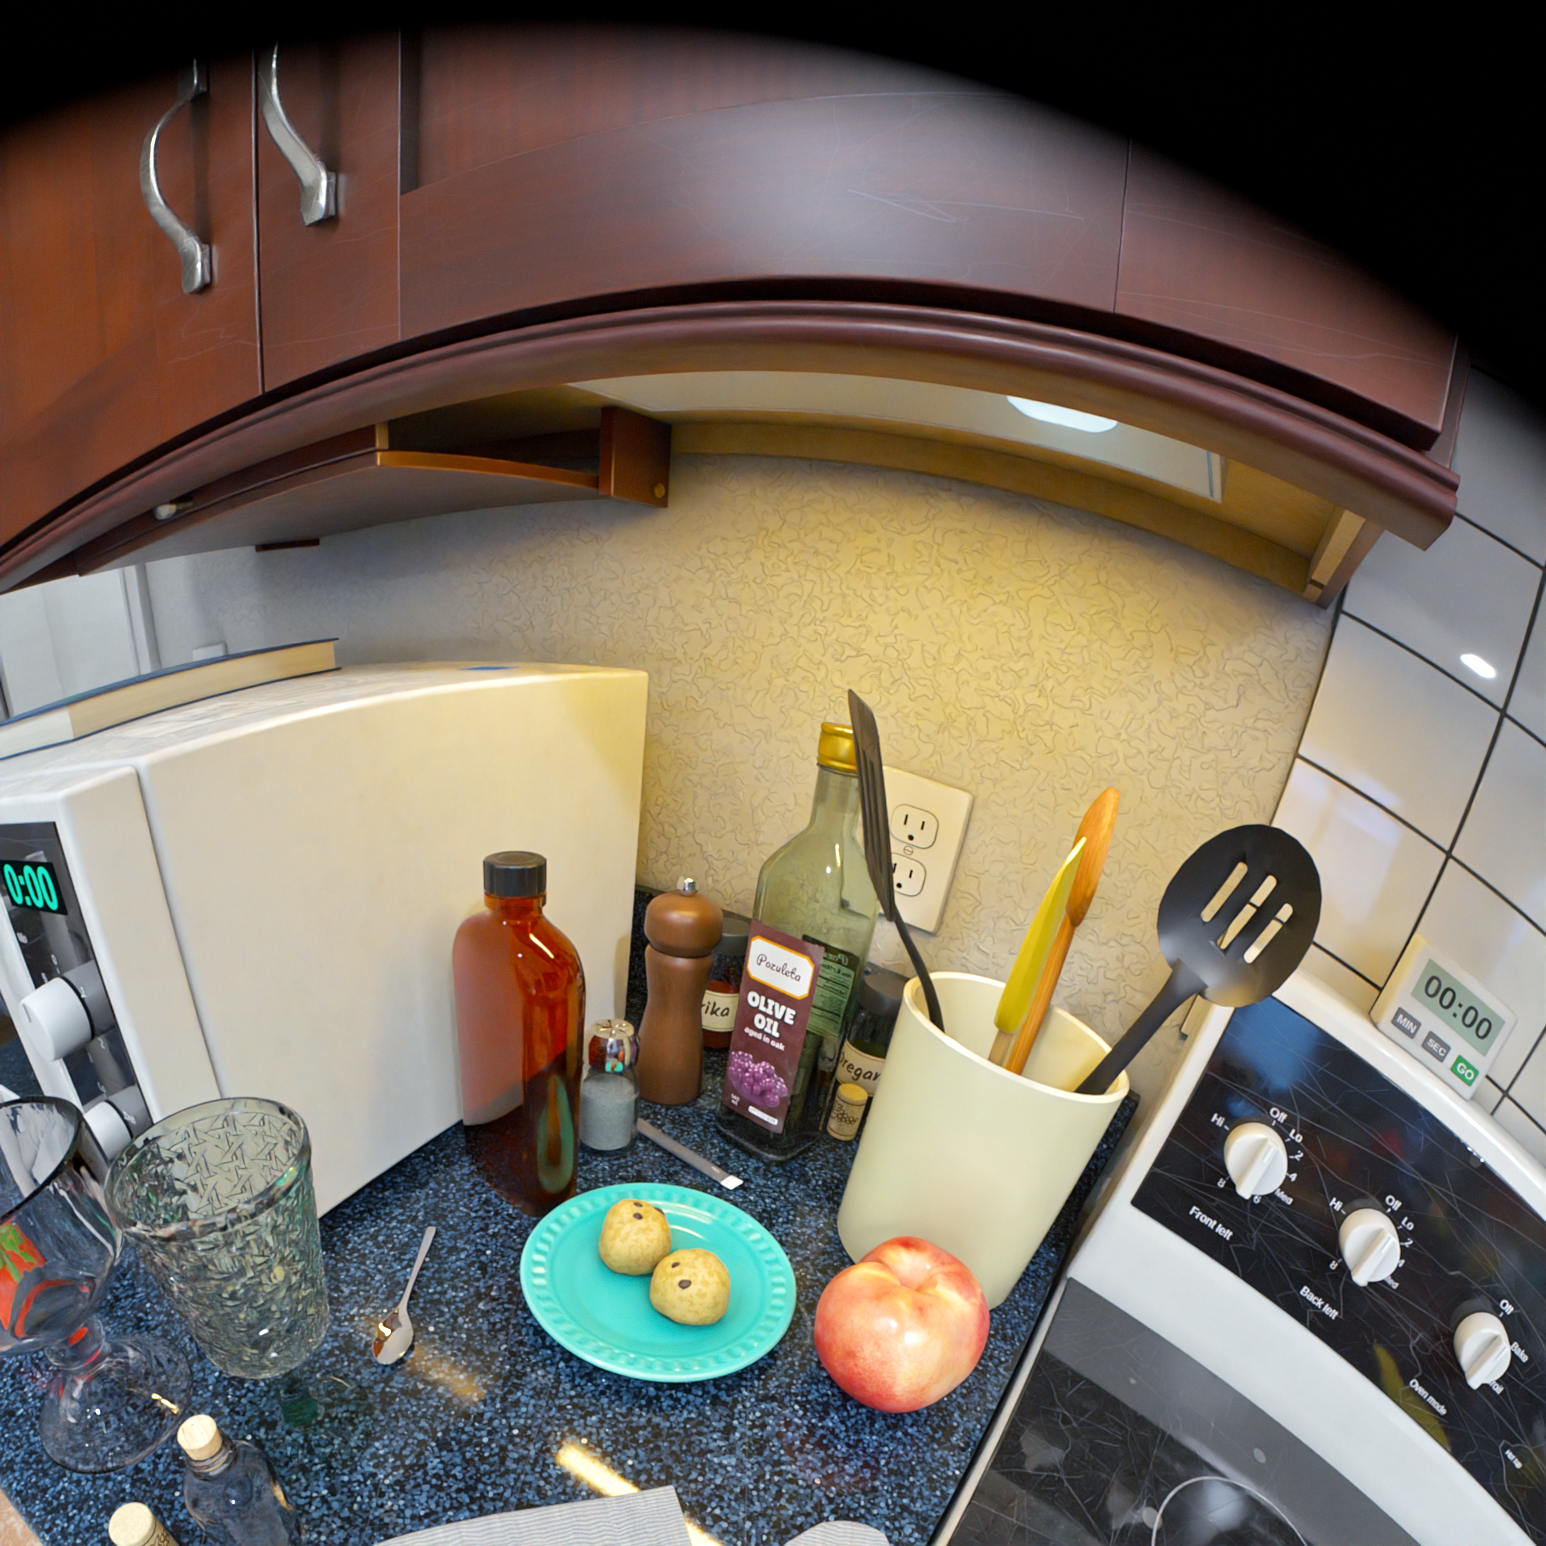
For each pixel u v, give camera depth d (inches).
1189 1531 14.94
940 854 16.57
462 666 14.63
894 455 7.69
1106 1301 18.55
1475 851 6.22
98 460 6.65
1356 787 7.64
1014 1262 16.47
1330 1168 12.19
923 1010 15.40
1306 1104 11.85
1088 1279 18.70
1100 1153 19.25
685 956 18.17
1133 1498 15.38
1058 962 13.52
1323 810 8.70
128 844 9.33
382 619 18.85
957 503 8.29
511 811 14.73
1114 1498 15.38
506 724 12.82
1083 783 12.70
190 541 11.58
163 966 11.35
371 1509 15.15
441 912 15.37
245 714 10.41
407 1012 16.60
